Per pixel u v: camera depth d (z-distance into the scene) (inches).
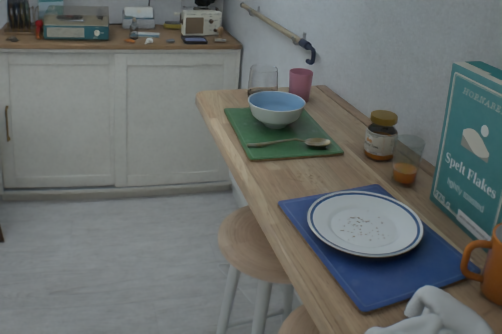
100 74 87.57
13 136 84.31
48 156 86.90
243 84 93.60
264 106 47.98
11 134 83.88
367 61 50.61
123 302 64.41
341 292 23.99
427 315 20.91
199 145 94.94
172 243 80.05
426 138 40.59
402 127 44.10
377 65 48.72
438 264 25.96
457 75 31.62
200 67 92.37
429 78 40.65
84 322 59.34
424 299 22.01
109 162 90.72
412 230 28.65
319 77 61.62
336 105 52.84
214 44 91.93
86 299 63.91
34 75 83.89
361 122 48.73
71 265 70.92
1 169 83.49
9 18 85.98
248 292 69.27
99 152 89.81
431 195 33.59
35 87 84.27
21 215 82.15
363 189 34.71
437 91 39.54
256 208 32.42
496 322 21.26
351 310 22.62
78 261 72.15
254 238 44.68
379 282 24.49
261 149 40.64
